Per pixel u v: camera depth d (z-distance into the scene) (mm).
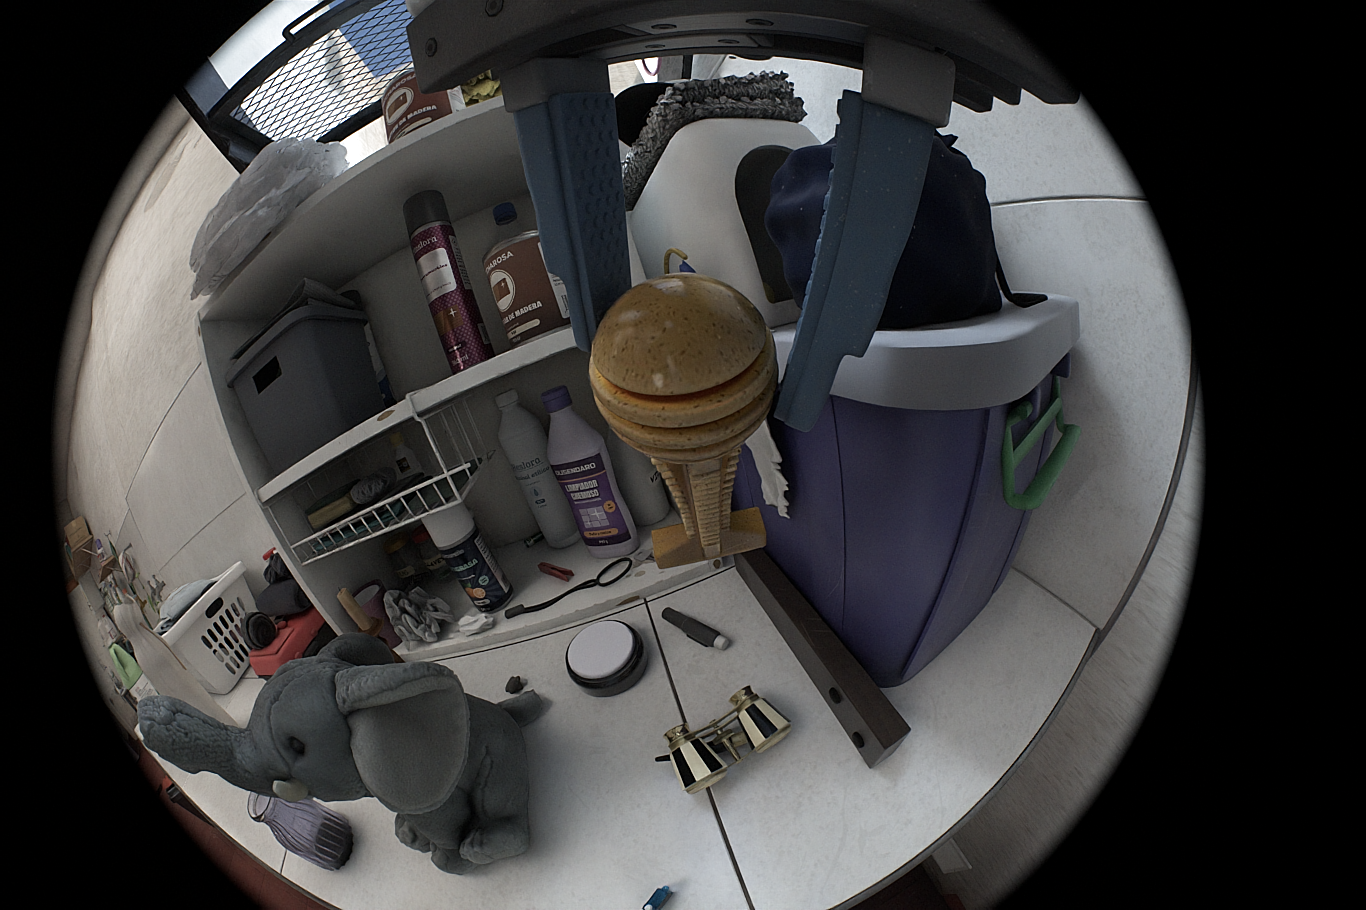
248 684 334
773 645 288
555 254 76
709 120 188
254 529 513
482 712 214
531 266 306
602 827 165
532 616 415
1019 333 61
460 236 449
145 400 298
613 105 52
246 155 145
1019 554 192
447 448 553
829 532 202
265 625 280
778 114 193
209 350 212
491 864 132
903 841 75
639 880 118
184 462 403
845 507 178
